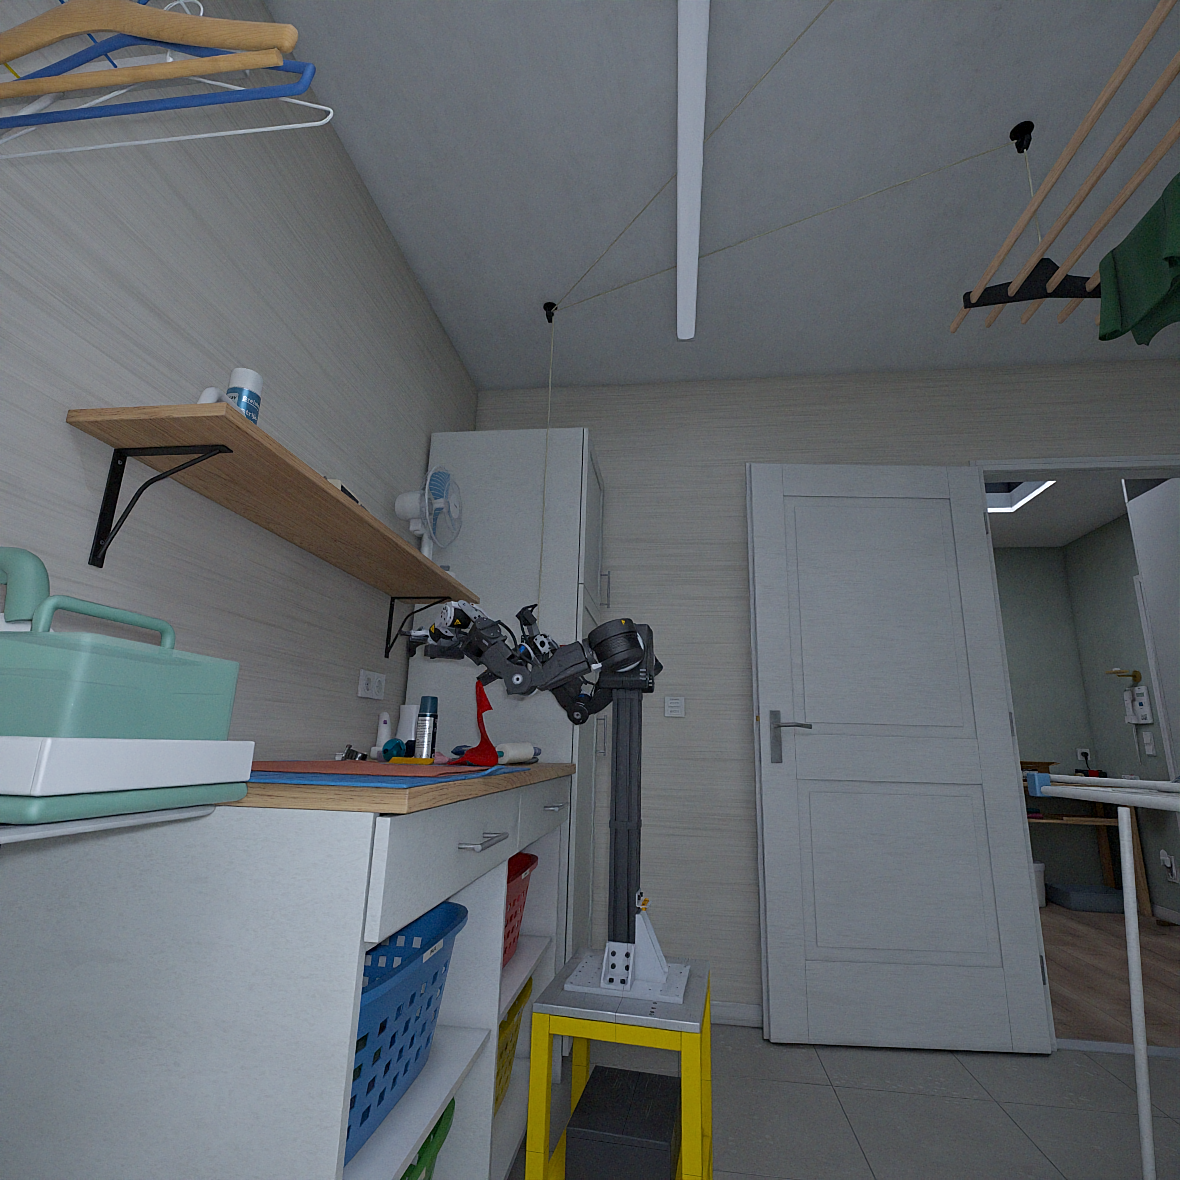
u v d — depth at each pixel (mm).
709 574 2651
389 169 1857
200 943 733
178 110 1192
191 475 1152
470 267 2230
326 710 1691
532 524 2245
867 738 2321
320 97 1654
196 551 1234
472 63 1561
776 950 2160
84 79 543
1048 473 2599
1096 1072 1974
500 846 1205
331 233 1723
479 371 2852
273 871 742
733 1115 1685
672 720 2528
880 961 2151
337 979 705
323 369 1682
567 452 2296
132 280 1090
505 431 2349
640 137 1738
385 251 2045
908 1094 1815
